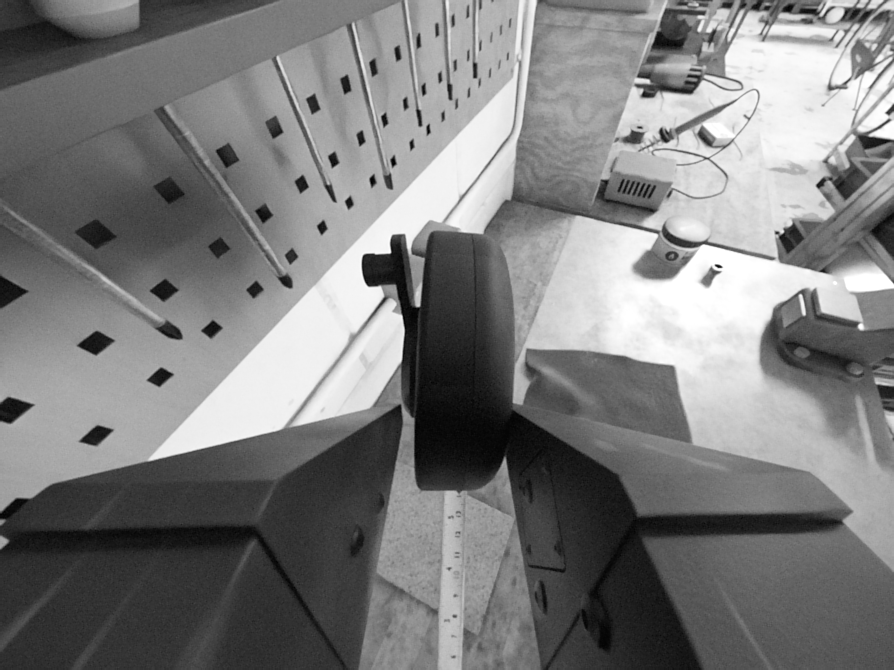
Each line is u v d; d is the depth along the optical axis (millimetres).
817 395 500
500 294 100
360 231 308
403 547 397
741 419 481
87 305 148
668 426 477
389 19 255
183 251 176
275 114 198
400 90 294
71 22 93
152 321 140
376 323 407
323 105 226
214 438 260
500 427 96
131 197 149
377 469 85
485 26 398
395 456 112
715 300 613
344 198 275
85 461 167
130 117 96
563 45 583
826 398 497
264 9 119
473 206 631
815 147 2625
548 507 65
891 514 408
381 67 264
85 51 91
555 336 574
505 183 783
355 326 393
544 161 758
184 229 173
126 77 93
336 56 223
